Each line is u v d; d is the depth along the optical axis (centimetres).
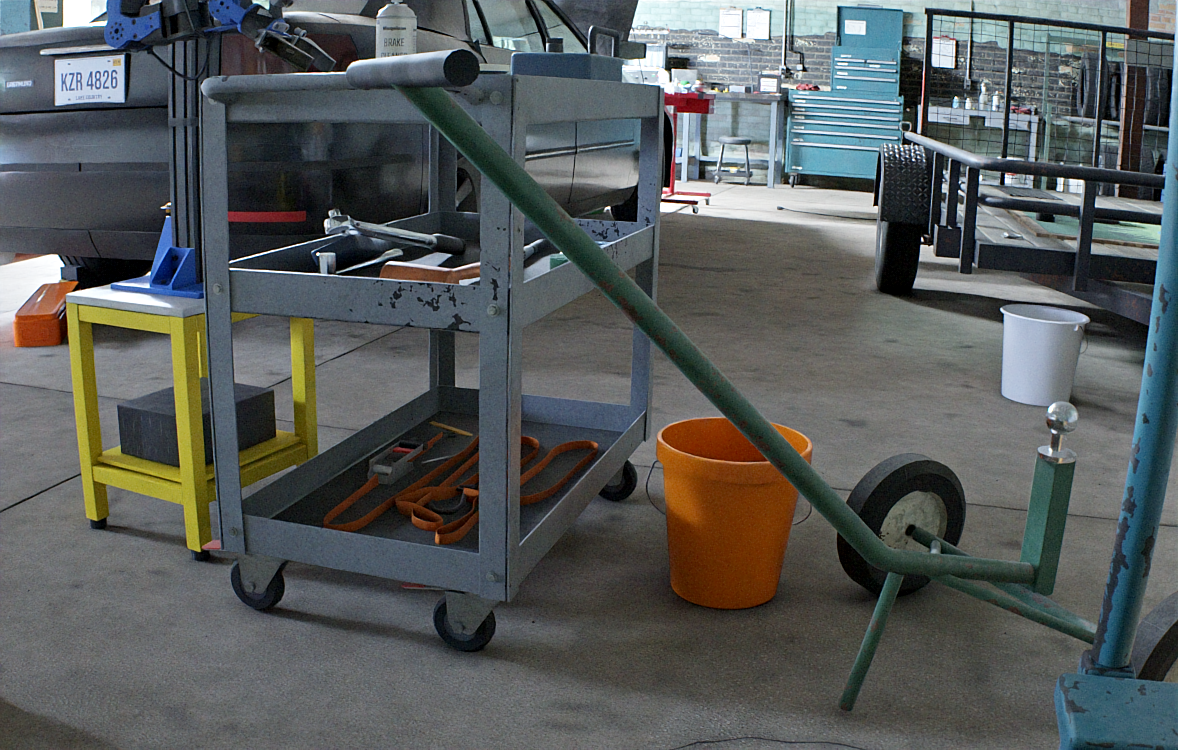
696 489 180.1
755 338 395.6
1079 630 145.1
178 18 173.2
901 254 473.3
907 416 303.6
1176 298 73.9
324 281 155.3
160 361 342.0
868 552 145.2
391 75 105.1
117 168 334.3
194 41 191.3
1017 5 1003.7
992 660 168.4
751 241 658.9
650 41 1122.1
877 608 150.6
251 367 337.3
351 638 172.7
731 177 1133.7
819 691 160.1
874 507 182.2
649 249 220.5
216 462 168.6
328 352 358.5
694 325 414.4
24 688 150.0
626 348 374.4
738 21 1088.4
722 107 1118.1
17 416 280.3
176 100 194.9
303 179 327.4
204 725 145.4
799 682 162.7
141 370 330.6
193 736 142.5
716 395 129.4
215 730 144.4
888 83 1017.2
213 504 225.8
